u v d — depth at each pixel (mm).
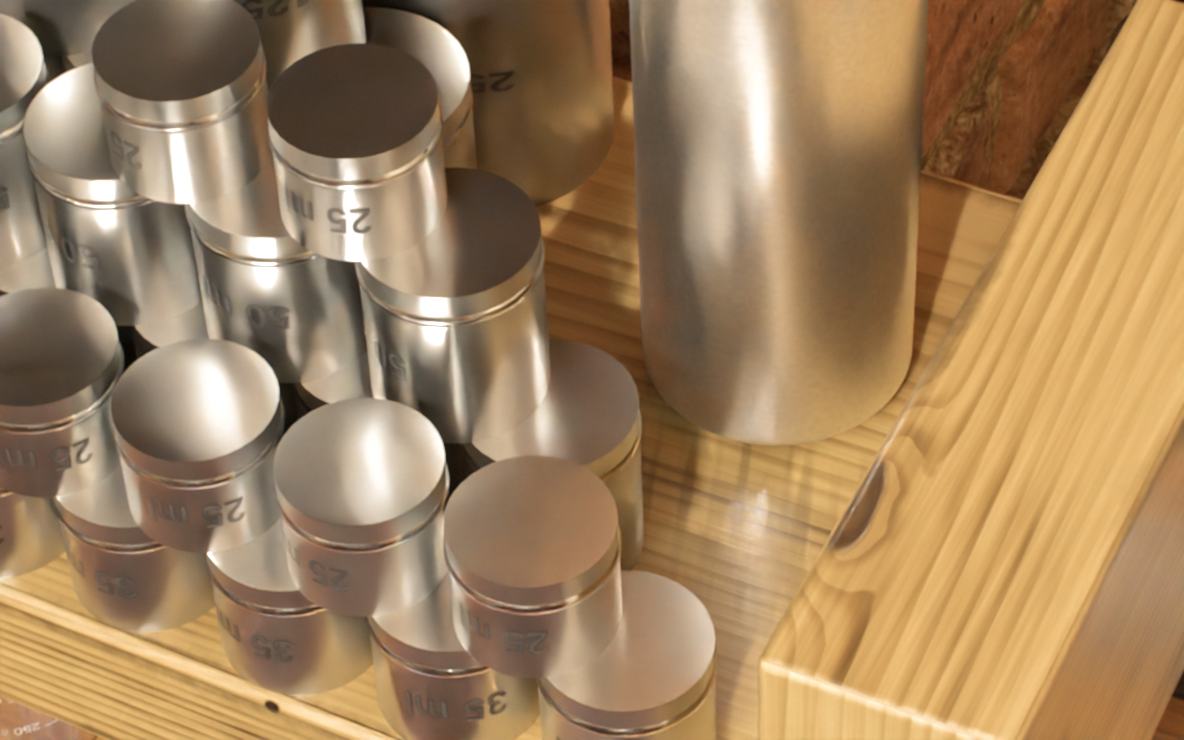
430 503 732
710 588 795
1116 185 770
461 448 777
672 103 750
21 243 810
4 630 813
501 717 759
